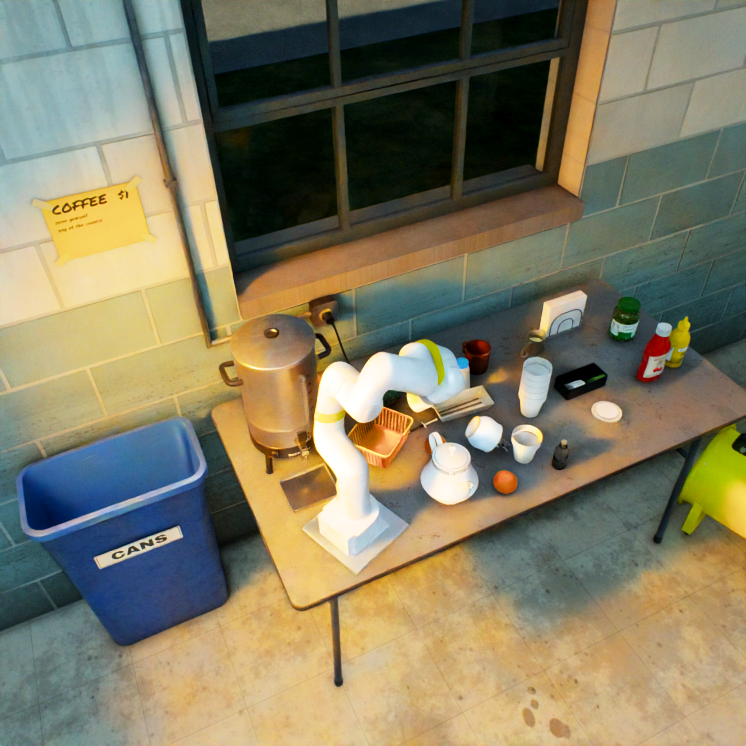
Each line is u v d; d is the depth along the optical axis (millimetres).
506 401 2154
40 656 2370
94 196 1642
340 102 1897
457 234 2204
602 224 2472
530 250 2397
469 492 1798
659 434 2030
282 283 2044
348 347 2311
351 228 2175
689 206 2619
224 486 2472
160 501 1964
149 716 2209
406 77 1937
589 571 2528
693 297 3009
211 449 2331
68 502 2134
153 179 1684
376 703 2213
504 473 1884
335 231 2165
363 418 1516
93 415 2038
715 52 2202
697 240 2770
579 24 2068
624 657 2291
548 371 2014
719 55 2217
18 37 1391
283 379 1710
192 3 1597
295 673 2294
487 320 2451
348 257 2132
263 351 1699
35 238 1649
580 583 2494
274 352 1696
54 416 1982
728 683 2217
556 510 2730
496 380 2225
